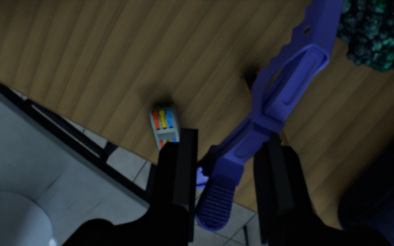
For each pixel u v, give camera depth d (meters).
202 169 0.124
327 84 0.242
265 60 0.235
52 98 0.255
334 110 0.253
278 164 0.105
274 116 0.108
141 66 0.240
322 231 0.083
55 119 1.150
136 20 0.224
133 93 0.251
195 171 0.102
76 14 0.222
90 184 0.524
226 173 0.119
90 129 0.268
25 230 0.511
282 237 0.084
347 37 0.182
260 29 0.224
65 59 0.239
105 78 0.245
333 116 0.256
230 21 0.222
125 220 0.562
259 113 0.107
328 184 0.290
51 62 0.240
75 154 0.506
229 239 1.622
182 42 0.231
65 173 0.515
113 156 1.386
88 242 0.080
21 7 0.219
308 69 0.103
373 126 0.259
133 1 0.217
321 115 0.256
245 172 0.285
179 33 0.227
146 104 0.255
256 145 0.115
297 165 0.110
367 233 0.080
